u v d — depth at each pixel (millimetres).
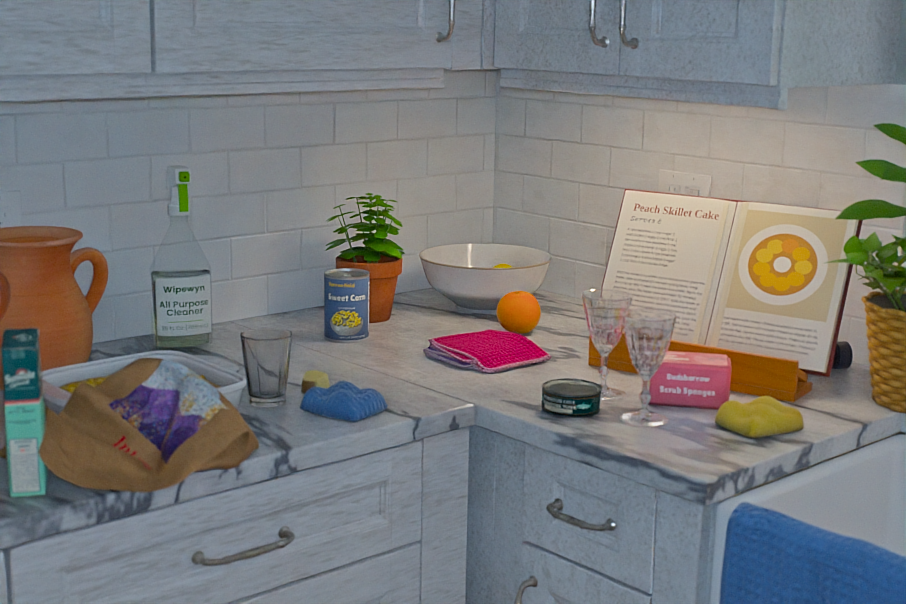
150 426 1618
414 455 1834
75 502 1472
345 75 2045
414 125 2542
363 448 1745
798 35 1835
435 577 1907
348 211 2470
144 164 2165
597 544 1772
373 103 2465
